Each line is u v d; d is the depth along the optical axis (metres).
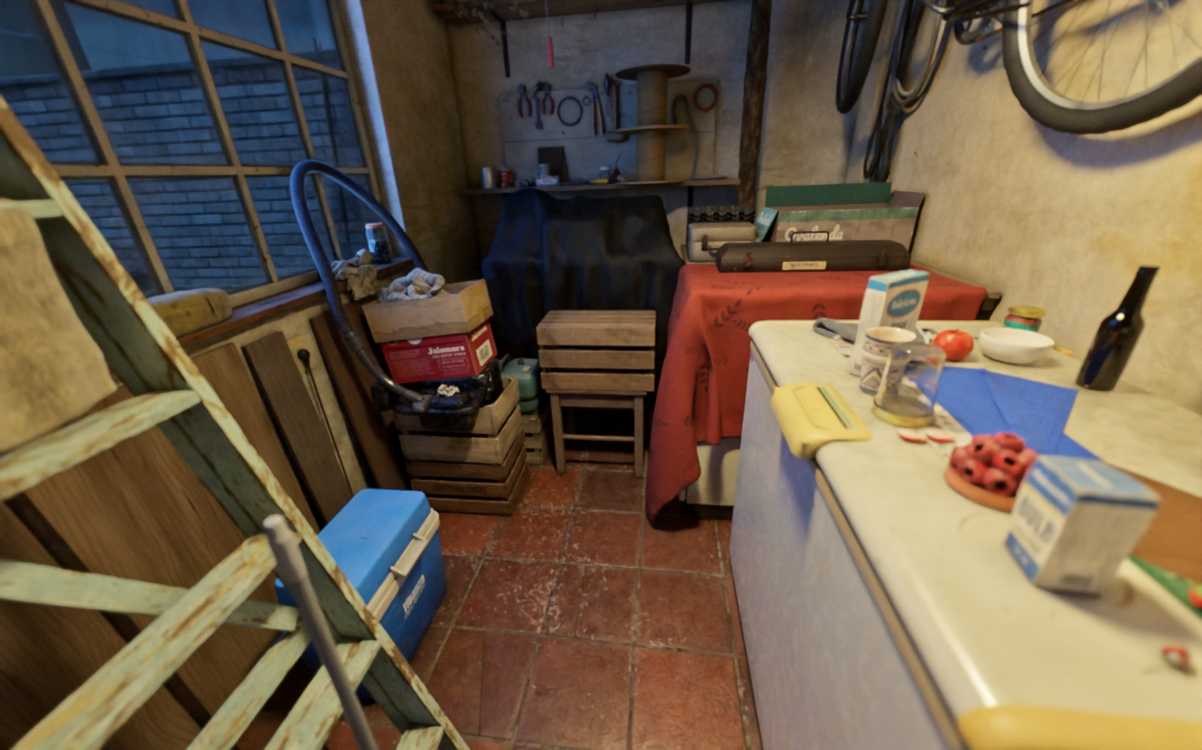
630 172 2.629
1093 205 1.086
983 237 1.455
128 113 2.887
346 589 0.886
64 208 0.616
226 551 1.215
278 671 0.848
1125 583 0.468
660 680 1.283
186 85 2.771
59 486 0.891
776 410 0.885
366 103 1.916
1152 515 0.413
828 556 0.702
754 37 2.130
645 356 1.859
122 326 0.681
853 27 1.833
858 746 0.586
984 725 0.366
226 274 3.279
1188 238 0.889
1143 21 0.981
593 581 1.603
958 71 1.597
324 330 1.582
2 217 0.553
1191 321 0.881
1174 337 0.909
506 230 2.156
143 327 0.677
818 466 0.752
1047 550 0.452
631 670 1.313
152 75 2.779
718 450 1.707
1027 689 0.380
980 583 0.476
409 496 1.407
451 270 2.582
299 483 1.516
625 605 1.509
